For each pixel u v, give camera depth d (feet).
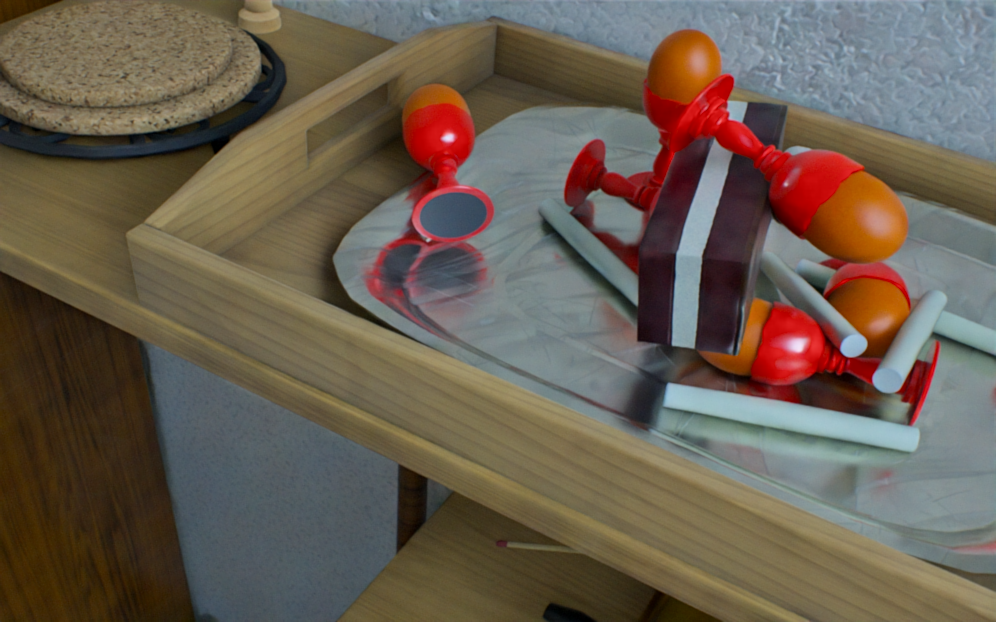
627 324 1.621
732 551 1.264
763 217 1.416
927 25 1.827
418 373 1.383
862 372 1.462
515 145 1.965
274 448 3.741
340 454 3.543
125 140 2.031
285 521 3.998
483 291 1.663
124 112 1.933
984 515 1.359
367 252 1.661
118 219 1.827
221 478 4.069
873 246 1.331
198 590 4.777
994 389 1.551
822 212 1.340
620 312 1.643
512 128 1.987
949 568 1.243
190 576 4.736
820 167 1.343
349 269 1.617
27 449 3.422
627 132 2.044
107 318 1.706
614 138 2.045
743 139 1.413
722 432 1.449
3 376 3.204
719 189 1.419
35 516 3.586
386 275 1.649
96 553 3.964
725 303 1.355
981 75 1.827
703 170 1.456
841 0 1.878
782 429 1.460
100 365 3.559
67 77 1.957
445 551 2.476
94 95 1.921
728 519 1.237
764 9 1.958
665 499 1.274
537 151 1.991
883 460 1.426
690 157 1.481
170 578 4.480
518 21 2.245
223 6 2.532
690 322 1.397
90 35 2.097
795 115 1.976
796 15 1.934
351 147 1.915
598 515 1.356
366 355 1.419
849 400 1.515
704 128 1.430
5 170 1.926
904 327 1.482
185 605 4.677
